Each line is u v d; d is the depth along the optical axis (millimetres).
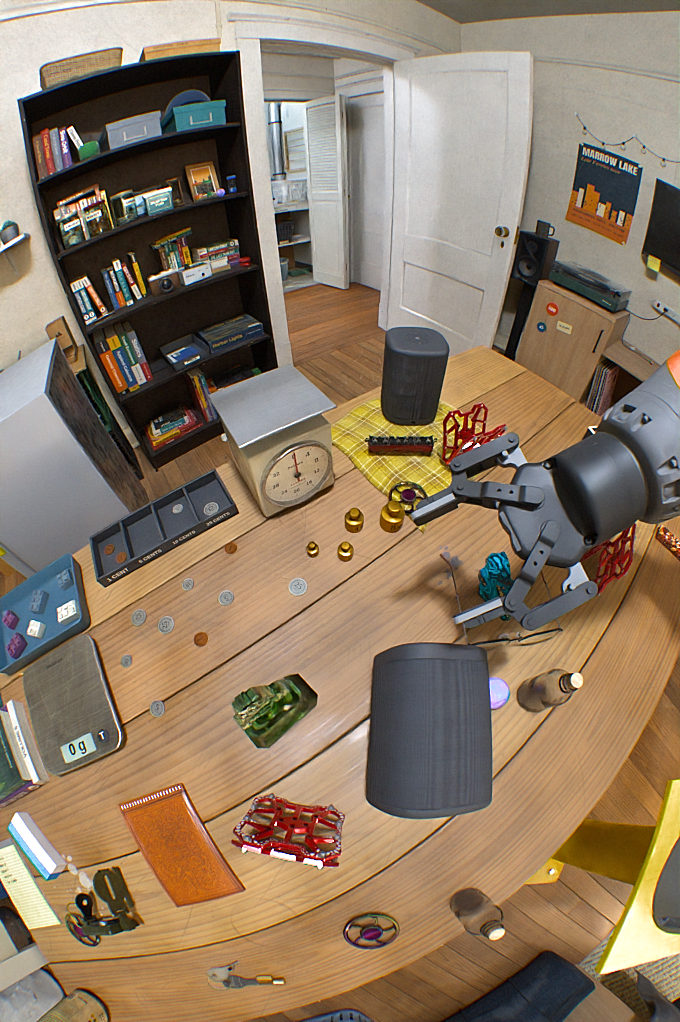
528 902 472
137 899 175
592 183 960
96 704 315
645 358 1345
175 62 337
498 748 298
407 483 511
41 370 661
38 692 313
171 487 1526
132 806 254
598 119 554
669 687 831
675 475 149
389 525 458
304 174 2535
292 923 183
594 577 410
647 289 1138
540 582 414
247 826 259
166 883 198
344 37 514
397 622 396
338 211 2403
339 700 344
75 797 250
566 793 249
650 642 339
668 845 138
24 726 285
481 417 620
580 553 196
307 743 316
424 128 1054
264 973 124
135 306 1045
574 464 191
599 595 376
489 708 254
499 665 355
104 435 1086
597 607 383
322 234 2713
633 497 170
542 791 258
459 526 473
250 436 371
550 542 201
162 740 312
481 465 258
